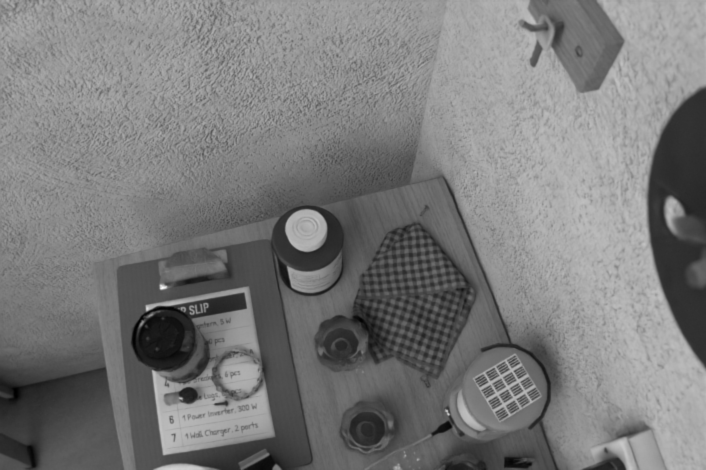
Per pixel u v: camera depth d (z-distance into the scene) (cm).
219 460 71.3
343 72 78.3
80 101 67.7
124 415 73.6
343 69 77.7
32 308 113.7
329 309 80.7
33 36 56.4
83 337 135.6
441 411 74.9
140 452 71.3
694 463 42.1
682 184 25.4
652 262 43.7
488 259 81.2
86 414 153.9
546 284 64.6
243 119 81.2
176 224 101.3
